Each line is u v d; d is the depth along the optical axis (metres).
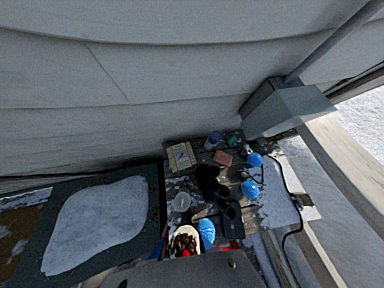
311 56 0.174
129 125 0.296
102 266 0.459
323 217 0.676
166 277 0.080
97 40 0.121
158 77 0.175
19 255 0.878
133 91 0.190
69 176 0.776
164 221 0.618
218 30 0.130
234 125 0.486
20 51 0.134
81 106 0.204
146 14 0.110
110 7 0.104
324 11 0.145
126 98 0.203
